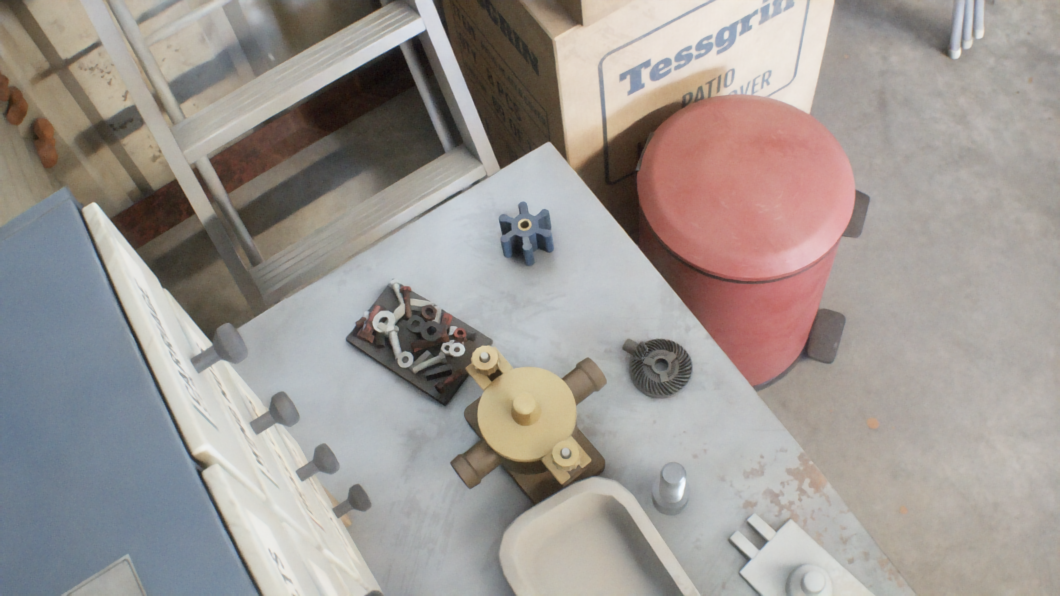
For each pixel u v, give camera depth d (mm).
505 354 888
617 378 867
